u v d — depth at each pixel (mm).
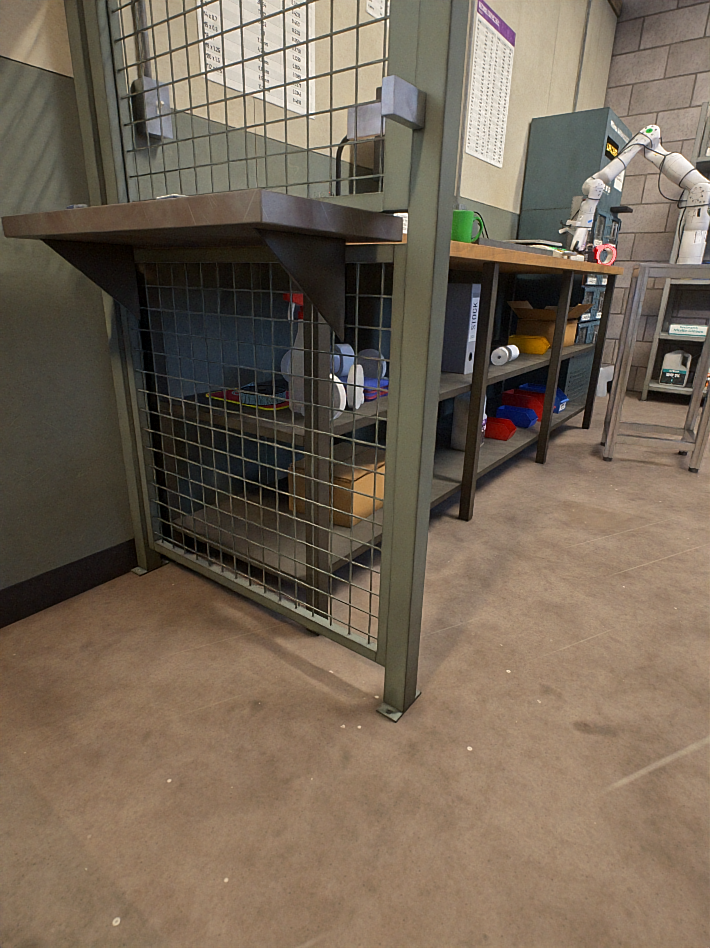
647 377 3991
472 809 876
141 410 1380
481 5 2388
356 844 817
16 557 1285
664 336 3859
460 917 726
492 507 2060
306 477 1077
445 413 3013
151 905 731
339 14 1731
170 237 917
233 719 1042
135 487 1457
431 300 794
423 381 836
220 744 986
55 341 1249
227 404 1411
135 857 791
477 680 1161
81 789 893
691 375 4168
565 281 2300
